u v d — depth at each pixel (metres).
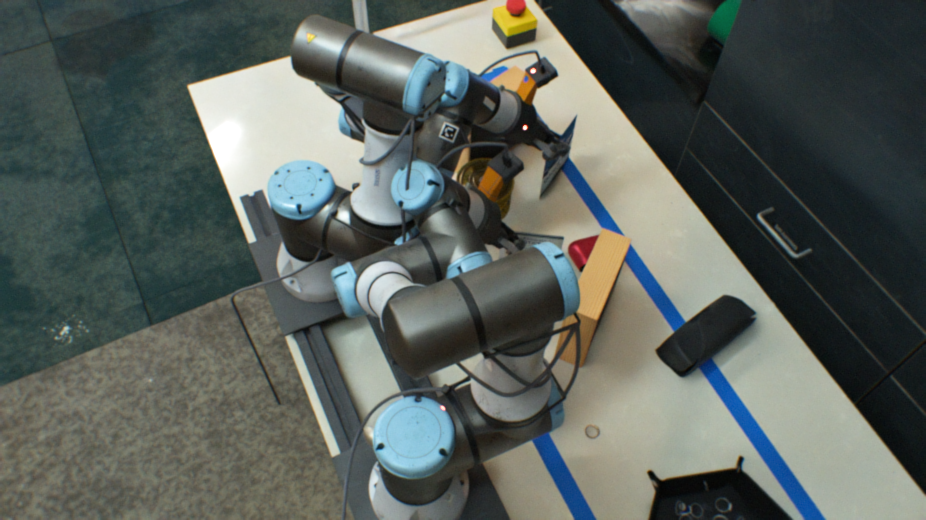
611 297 1.241
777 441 1.116
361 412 1.118
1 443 1.905
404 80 0.847
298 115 1.437
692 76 1.457
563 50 1.560
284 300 1.163
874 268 1.229
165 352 2.056
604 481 1.075
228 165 1.364
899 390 1.285
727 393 1.155
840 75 1.141
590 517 1.046
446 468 0.857
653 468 1.087
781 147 1.312
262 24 2.787
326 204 1.024
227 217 2.308
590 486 1.070
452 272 0.885
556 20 1.839
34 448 1.901
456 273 0.882
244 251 2.243
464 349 0.677
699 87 1.441
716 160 1.486
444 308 0.668
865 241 1.224
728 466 1.093
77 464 1.883
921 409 1.260
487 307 0.675
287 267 1.139
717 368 1.177
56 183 2.356
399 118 0.882
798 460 1.101
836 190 1.237
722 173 1.485
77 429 1.931
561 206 1.340
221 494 1.855
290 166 1.042
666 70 1.497
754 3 1.239
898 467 1.101
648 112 1.641
